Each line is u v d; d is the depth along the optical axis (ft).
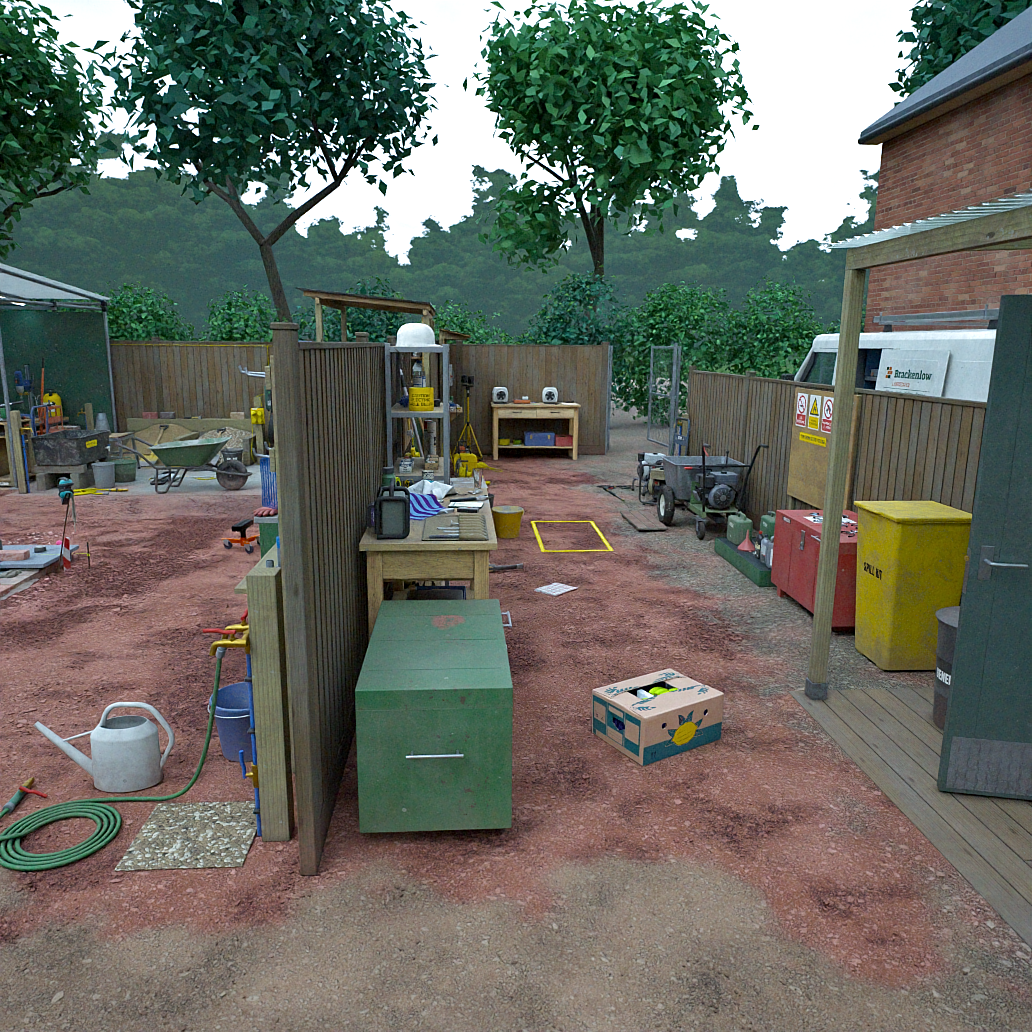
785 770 11.415
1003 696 10.428
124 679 14.245
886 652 14.789
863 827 10.078
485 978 7.608
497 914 8.465
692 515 28.558
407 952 7.927
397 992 7.439
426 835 9.821
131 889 8.799
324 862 9.298
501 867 9.231
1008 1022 7.178
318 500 9.320
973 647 10.376
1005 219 8.857
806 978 7.651
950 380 23.928
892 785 11.038
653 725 11.441
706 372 31.387
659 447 47.695
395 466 18.614
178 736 12.222
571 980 7.595
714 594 19.490
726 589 19.915
